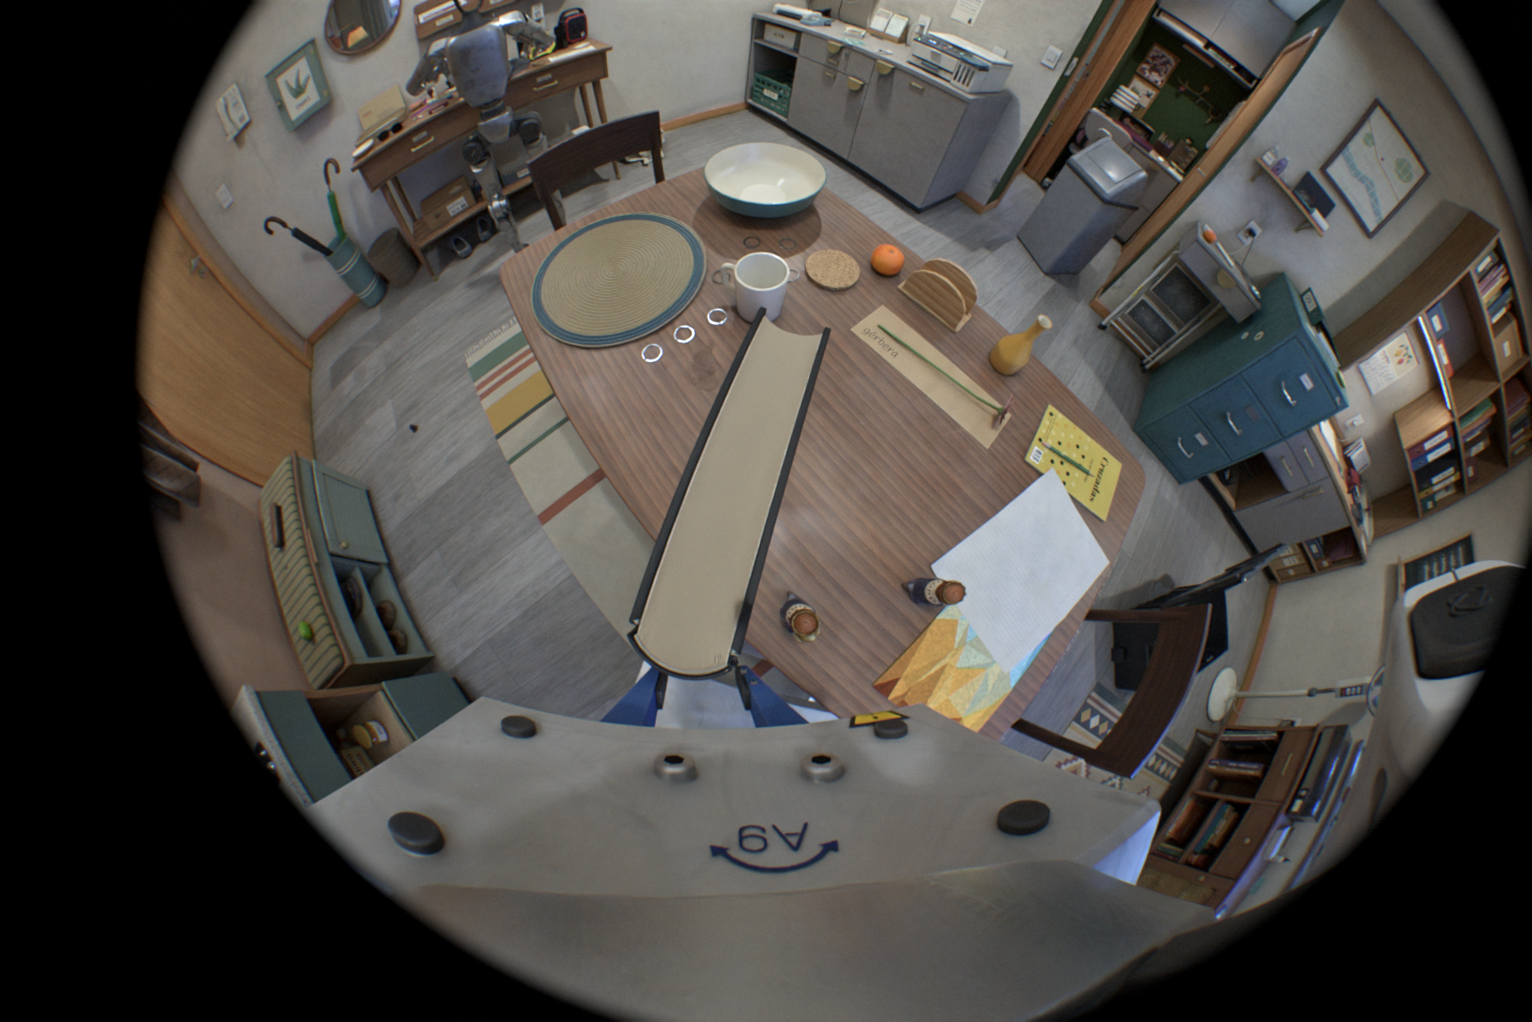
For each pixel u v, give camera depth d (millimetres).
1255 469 1506
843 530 496
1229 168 1065
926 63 1449
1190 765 775
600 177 1781
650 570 110
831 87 1819
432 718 358
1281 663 879
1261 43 911
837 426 568
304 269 640
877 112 1757
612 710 64
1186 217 1371
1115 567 1305
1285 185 839
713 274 652
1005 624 462
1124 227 2524
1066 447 628
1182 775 747
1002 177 2021
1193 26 1210
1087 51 1308
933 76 1473
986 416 630
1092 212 1671
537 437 1101
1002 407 603
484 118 783
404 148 721
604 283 592
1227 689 969
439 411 1019
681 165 1937
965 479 568
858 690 392
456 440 999
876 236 791
